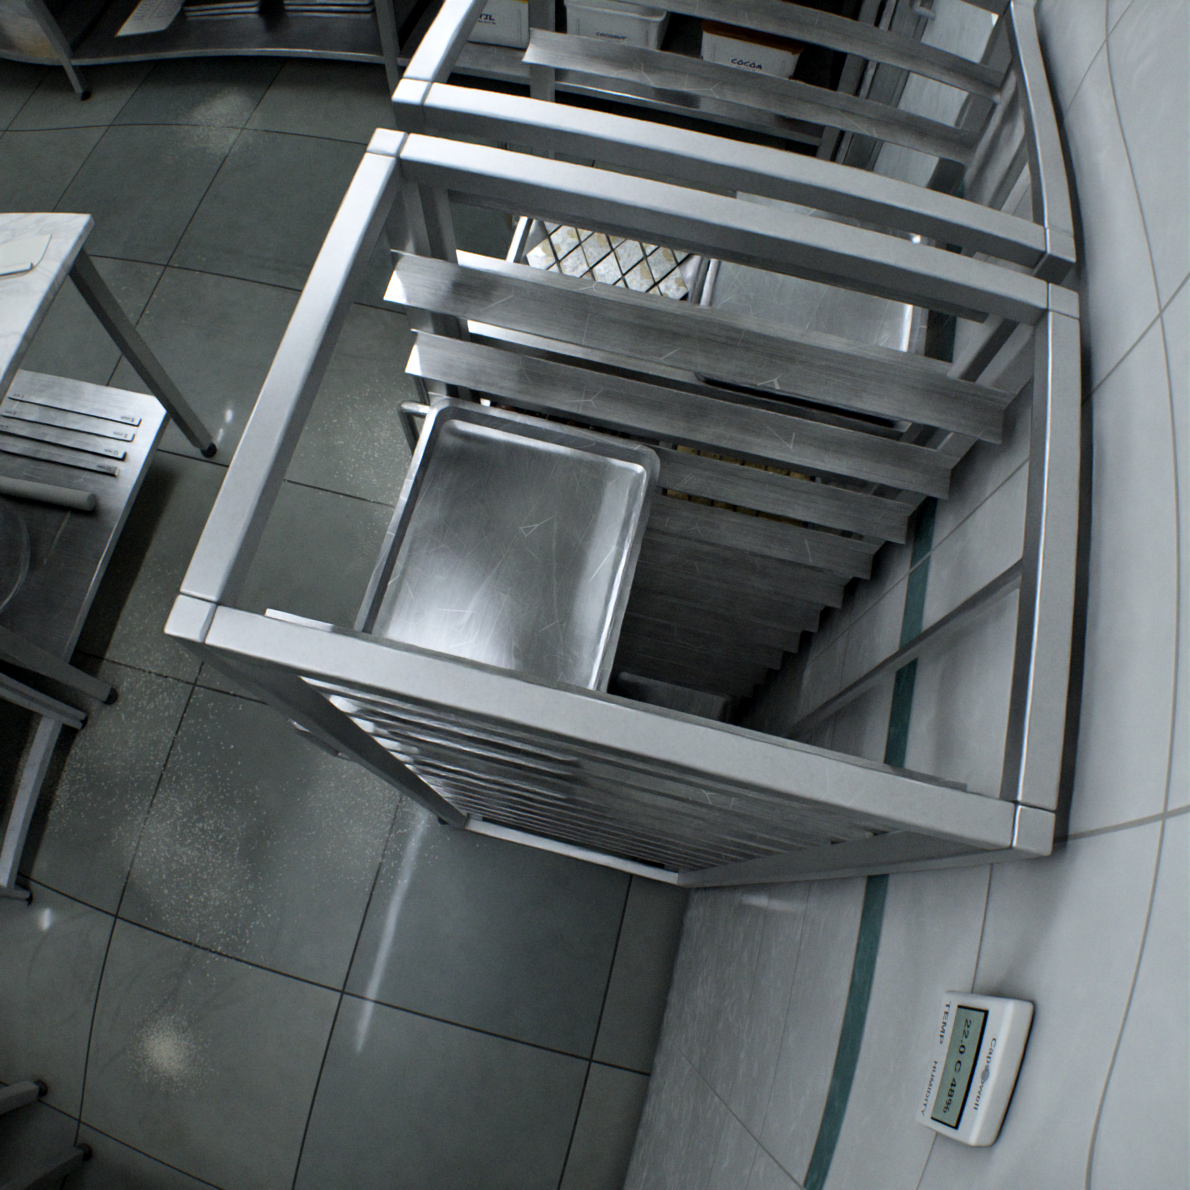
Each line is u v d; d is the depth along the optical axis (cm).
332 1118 179.8
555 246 110.4
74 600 191.4
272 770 202.7
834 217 100.8
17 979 184.5
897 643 90.6
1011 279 58.6
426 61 63.7
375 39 246.9
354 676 49.0
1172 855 37.6
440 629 84.4
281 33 248.9
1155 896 38.0
